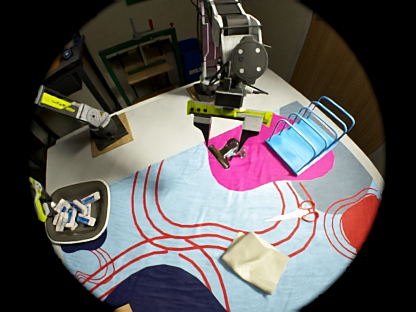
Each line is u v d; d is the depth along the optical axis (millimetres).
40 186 438
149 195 530
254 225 468
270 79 822
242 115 328
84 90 1459
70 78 877
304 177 536
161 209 505
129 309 351
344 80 941
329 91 1086
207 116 350
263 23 1323
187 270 415
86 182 517
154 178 561
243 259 398
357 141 1036
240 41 234
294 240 438
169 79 1861
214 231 465
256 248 396
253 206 497
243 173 555
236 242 443
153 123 695
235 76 250
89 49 1206
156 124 691
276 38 1291
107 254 437
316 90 1185
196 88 762
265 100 739
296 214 473
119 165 595
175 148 623
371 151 951
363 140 986
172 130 670
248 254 398
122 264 424
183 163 586
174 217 491
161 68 1330
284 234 449
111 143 631
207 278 403
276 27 1228
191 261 426
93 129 573
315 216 468
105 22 1103
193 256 433
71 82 899
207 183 543
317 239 434
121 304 364
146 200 521
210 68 614
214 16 261
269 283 373
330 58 956
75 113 464
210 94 723
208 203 508
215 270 412
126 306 349
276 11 1133
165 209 504
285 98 742
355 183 511
